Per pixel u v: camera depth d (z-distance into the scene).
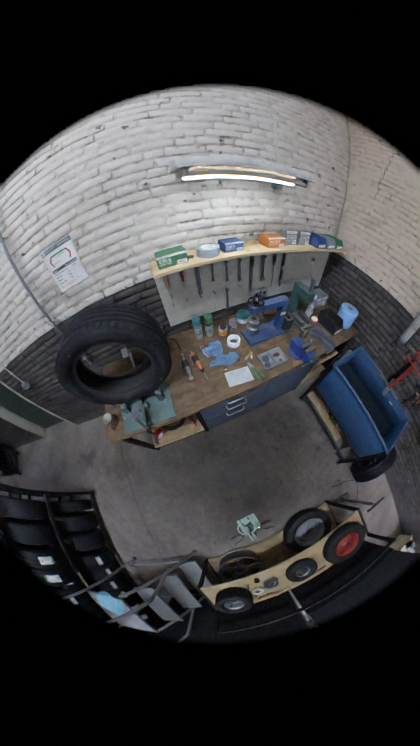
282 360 1.201
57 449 1.611
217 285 1.179
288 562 0.581
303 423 1.778
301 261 1.245
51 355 0.943
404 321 0.819
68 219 0.405
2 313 0.449
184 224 0.746
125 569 0.760
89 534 0.779
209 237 0.869
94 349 1.142
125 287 0.907
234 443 1.727
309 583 0.379
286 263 1.219
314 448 1.603
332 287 1.493
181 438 1.635
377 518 0.861
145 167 0.379
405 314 0.787
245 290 1.319
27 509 0.341
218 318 1.489
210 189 0.607
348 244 1.027
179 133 0.242
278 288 1.435
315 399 1.765
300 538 0.943
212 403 1.063
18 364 0.768
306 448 1.617
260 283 1.312
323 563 0.488
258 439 1.732
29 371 0.884
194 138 0.293
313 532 0.958
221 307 1.372
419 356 0.671
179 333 1.404
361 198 0.574
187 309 1.249
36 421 1.537
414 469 0.724
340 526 0.662
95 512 1.141
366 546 0.423
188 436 1.682
